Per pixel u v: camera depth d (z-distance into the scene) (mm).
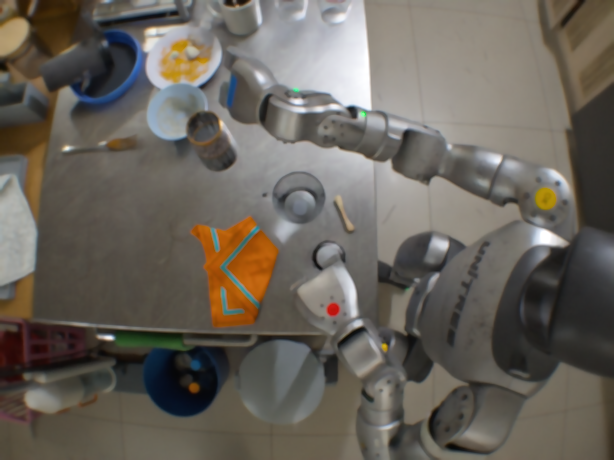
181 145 811
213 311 757
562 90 1689
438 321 543
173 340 793
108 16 850
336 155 804
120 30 824
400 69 1701
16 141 865
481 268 488
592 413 1452
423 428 482
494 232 514
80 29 868
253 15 800
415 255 912
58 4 931
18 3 799
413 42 1724
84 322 756
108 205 793
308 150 806
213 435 1470
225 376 1380
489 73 1699
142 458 1452
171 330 754
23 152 859
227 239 766
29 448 1448
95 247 780
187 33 842
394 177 1623
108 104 830
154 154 809
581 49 1466
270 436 1470
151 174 802
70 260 776
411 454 501
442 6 1759
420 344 818
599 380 1476
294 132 483
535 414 1463
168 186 798
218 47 829
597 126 1384
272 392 1196
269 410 1190
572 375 1484
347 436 1467
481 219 1594
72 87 818
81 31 866
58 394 952
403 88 1686
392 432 544
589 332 255
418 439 491
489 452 442
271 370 1207
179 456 1455
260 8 863
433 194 1611
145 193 796
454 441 431
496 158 500
